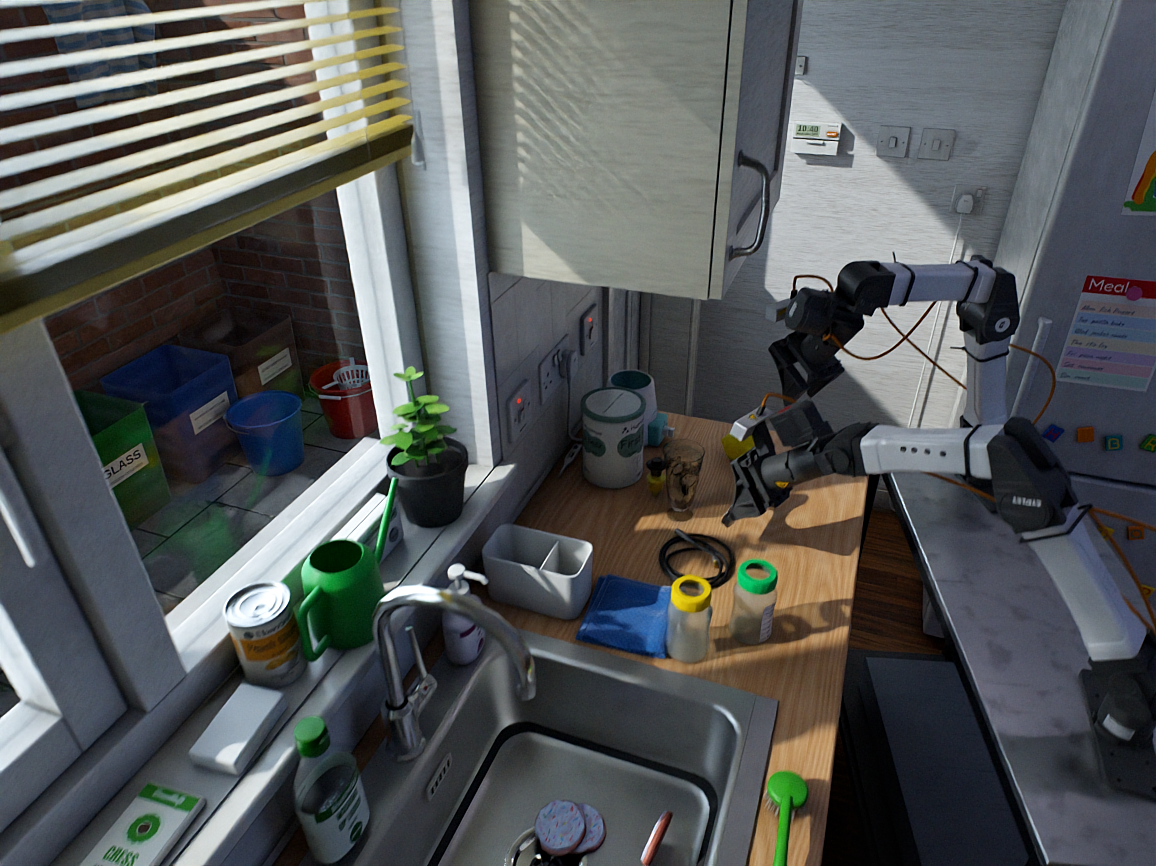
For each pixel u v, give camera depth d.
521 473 1.483
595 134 1.047
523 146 1.090
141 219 0.706
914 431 1.116
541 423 1.535
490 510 1.301
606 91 1.013
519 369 1.385
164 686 0.888
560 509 1.526
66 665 0.789
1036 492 0.985
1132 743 1.057
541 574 1.239
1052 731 1.093
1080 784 1.025
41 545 0.686
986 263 1.341
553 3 0.982
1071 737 1.084
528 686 0.902
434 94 1.055
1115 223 1.667
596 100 1.024
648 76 0.986
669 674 1.181
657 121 1.010
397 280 1.180
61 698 0.791
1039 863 0.960
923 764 1.704
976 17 2.125
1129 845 0.957
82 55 0.622
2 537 0.704
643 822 1.162
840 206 2.492
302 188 0.862
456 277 1.191
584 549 1.298
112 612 0.803
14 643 0.747
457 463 1.217
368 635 1.023
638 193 1.067
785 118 1.384
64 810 0.792
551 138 1.071
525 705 1.282
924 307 2.560
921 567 1.416
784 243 2.613
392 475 1.176
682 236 1.076
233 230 0.776
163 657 0.879
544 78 1.033
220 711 0.913
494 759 1.248
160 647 0.872
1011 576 1.353
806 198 2.516
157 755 0.893
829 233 2.546
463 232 1.147
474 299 1.200
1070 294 1.767
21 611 0.733
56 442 0.712
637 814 1.173
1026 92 2.170
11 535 0.711
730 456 1.630
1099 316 1.768
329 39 0.879
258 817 0.907
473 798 1.192
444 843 1.128
